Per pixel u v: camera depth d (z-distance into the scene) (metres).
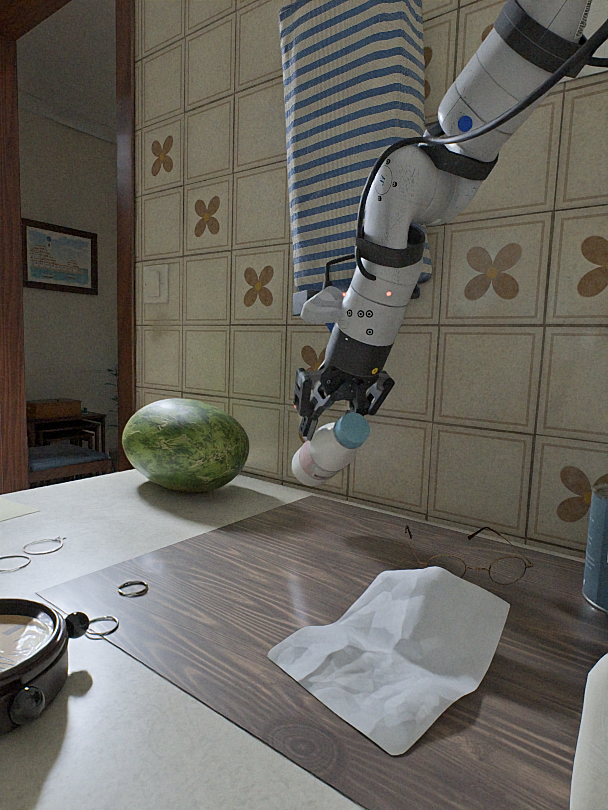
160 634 0.452
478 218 0.734
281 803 0.290
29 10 1.629
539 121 0.678
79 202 3.509
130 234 1.208
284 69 0.771
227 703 0.368
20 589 0.527
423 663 0.417
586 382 0.665
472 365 0.753
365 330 0.577
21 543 0.645
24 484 1.973
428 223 0.536
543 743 0.340
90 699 0.369
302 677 0.395
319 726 0.348
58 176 3.380
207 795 0.293
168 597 0.518
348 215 0.729
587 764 0.227
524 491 0.721
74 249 3.498
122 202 1.219
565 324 0.675
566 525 0.691
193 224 1.094
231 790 0.297
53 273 3.399
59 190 3.394
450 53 0.742
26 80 2.960
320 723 0.351
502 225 0.715
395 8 0.663
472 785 0.305
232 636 0.453
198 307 1.102
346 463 0.669
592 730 0.226
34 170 3.257
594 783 0.224
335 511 0.812
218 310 1.066
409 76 0.680
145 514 0.770
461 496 0.777
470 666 0.406
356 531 0.726
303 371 0.626
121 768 0.310
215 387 1.087
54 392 3.494
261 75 0.955
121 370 1.268
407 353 0.815
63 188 3.413
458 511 0.782
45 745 0.326
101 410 3.789
